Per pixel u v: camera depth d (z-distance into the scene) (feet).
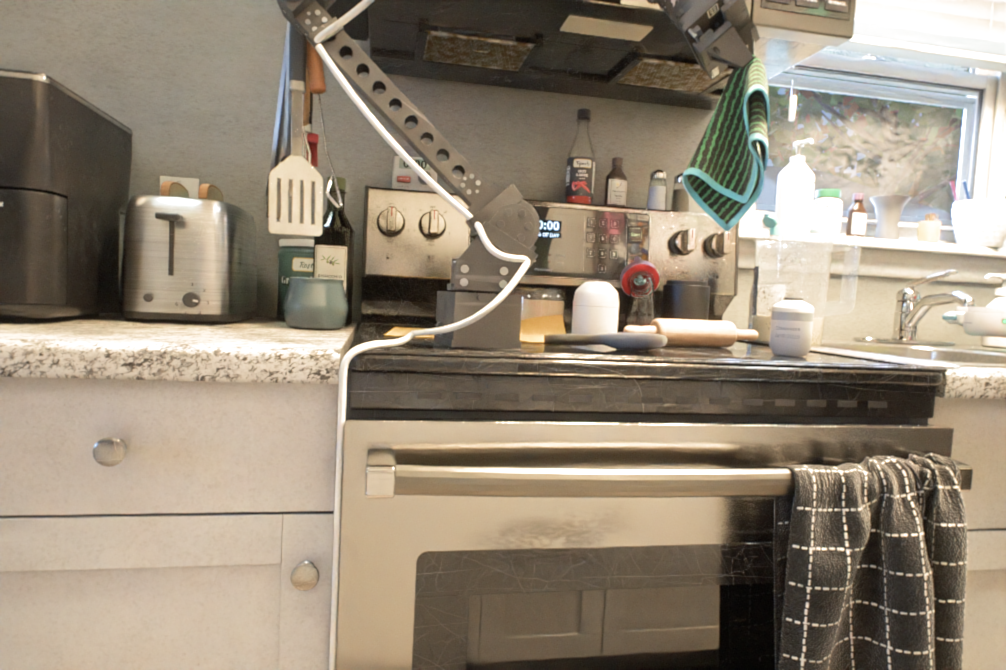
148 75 3.990
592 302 3.475
